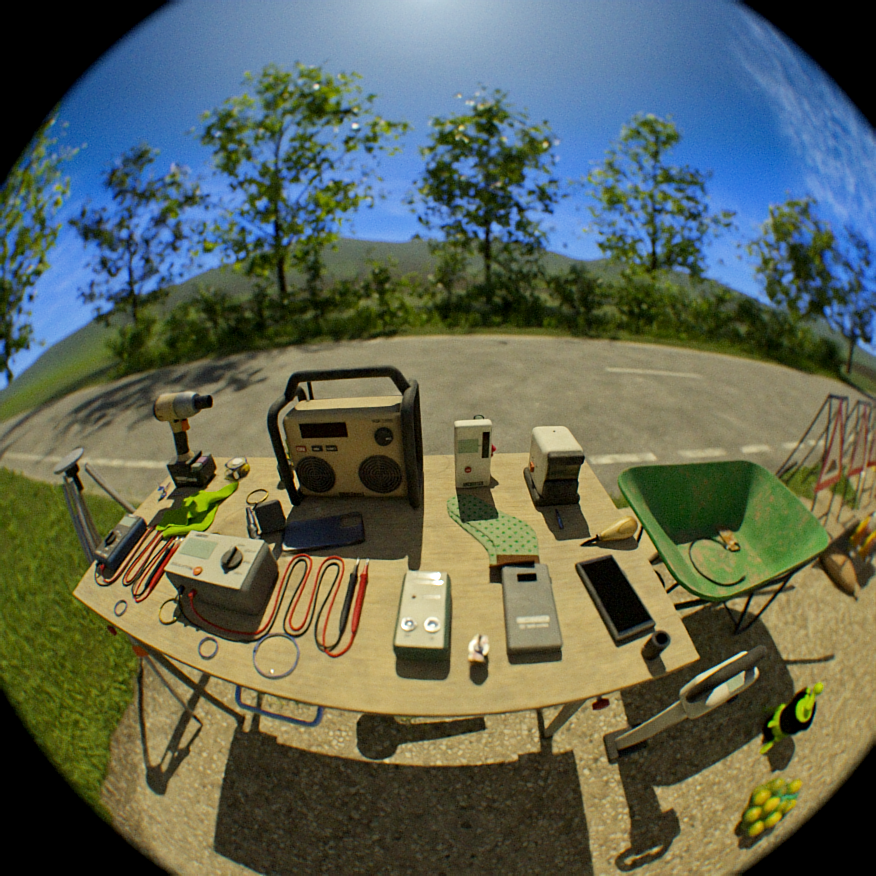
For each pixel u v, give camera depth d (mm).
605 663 323
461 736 747
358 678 319
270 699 783
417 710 286
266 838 262
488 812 487
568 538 543
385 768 626
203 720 602
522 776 598
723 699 328
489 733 754
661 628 352
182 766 376
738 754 391
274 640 349
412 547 535
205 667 279
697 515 1113
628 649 335
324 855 273
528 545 527
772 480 954
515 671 331
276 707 760
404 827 431
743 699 593
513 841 377
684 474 1095
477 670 336
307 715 761
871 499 1210
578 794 502
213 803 301
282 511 554
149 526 506
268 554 434
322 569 480
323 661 334
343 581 462
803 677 496
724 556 932
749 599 781
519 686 312
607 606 393
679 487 1100
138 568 395
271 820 341
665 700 737
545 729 710
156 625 307
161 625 311
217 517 569
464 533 566
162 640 288
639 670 302
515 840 380
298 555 498
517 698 297
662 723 454
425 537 557
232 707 702
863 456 1103
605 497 641
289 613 395
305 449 569
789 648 671
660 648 294
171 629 312
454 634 385
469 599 439
